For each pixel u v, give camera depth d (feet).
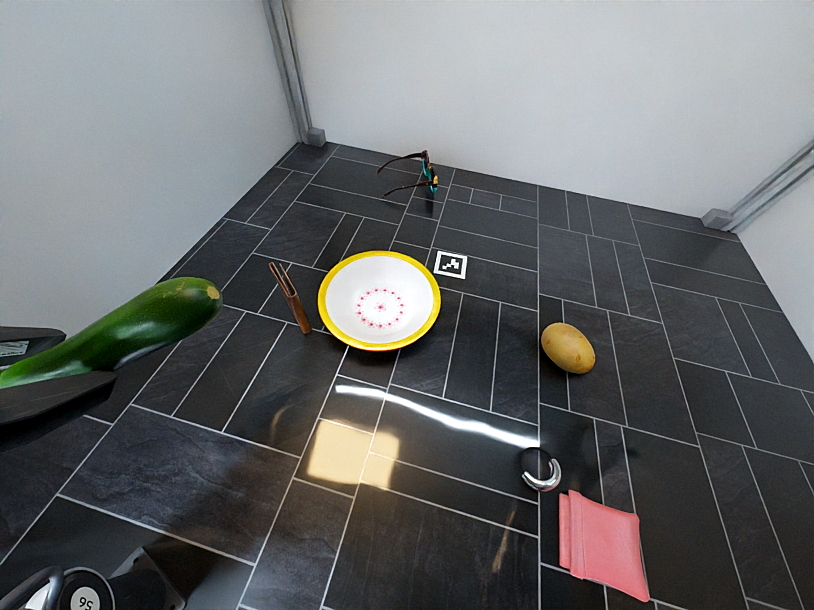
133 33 1.390
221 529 1.163
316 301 1.816
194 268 1.899
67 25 1.174
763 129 2.020
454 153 2.695
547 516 1.260
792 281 2.016
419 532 1.199
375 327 1.716
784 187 2.170
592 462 1.394
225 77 1.927
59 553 1.092
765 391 1.669
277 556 1.128
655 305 1.982
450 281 1.982
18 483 1.203
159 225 1.741
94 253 1.456
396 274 1.889
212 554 1.119
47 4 1.110
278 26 2.151
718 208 2.496
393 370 1.591
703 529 1.270
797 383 1.712
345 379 1.545
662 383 1.654
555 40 1.931
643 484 1.355
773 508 1.335
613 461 1.403
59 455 1.268
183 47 1.625
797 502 1.355
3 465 1.234
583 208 2.564
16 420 0.588
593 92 2.094
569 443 1.436
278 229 2.158
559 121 2.287
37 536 1.115
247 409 1.427
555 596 1.116
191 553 1.116
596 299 1.977
